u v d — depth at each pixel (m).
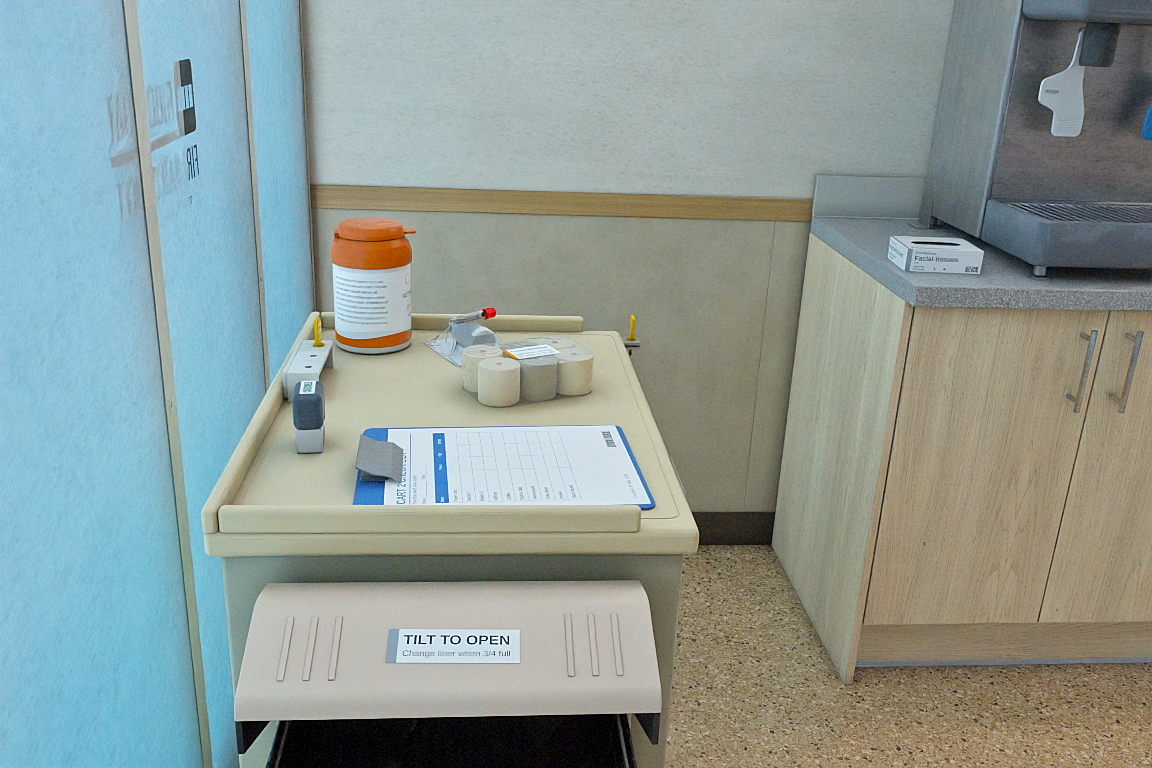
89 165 1.065
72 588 1.032
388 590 1.005
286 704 0.892
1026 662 2.369
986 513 2.144
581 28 2.332
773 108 2.433
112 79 1.126
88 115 1.060
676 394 2.668
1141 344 2.038
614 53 2.357
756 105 2.427
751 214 2.512
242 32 1.716
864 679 2.289
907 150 2.496
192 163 1.442
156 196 1.281
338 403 1.335
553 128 2.405
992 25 2.137
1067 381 2.052
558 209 2.467
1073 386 2.057
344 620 0.957
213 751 1.585
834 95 2.434
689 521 1.072
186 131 1.411
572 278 2.534
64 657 1.013
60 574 1.002
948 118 2.335
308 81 2.321
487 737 1.094
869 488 2.131
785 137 2.459
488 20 2.309
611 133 2.420
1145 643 2.382
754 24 2.362
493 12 2.304
